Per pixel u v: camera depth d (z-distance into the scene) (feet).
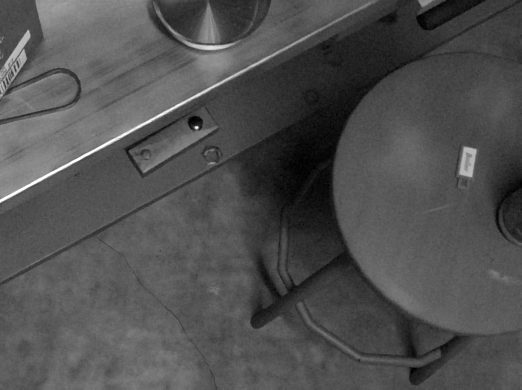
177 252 6.102
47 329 6.047
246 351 5.956
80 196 5.532
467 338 4.730
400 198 4.040
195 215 6.143
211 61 3.313
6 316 6.076
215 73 3.304
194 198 6.165
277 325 5.978
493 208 4.011
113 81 3.316
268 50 3.311
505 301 3.930
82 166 3.337
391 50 5.611
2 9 2.952
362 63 5.604
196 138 5.463
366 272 3.997
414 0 5.666
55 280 6.106
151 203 5.570
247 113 5.579
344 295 5.993
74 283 6.096
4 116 3.311
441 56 4.165
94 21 3.363
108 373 5.973
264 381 5.914
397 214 4.027
